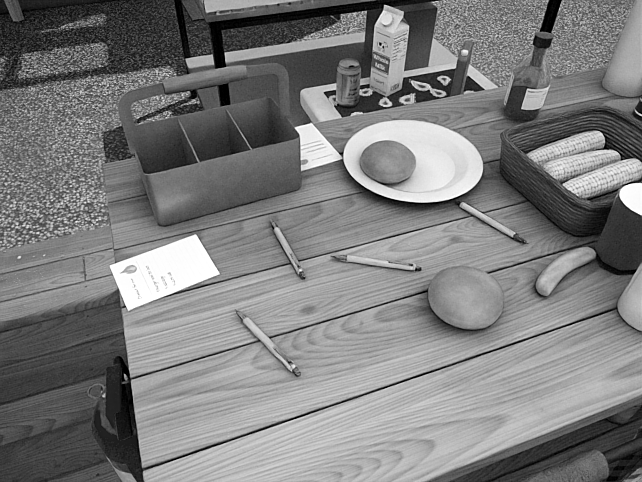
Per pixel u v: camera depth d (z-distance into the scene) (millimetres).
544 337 726
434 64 2684
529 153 969
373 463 601
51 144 2549
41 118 2714
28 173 2385
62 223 2150
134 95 786
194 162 873
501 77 3071
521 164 906
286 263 823
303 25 3575
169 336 722
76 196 2273
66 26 3531
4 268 1970
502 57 3256
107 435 885
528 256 837
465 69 1361
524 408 651
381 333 729
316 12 1708
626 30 1138
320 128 1095
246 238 860
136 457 909
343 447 614
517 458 1253
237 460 602
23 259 2003
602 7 3846
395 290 784
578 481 664
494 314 708
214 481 585
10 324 1787
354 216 901
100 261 1999
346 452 609
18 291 1891
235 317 746
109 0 3852
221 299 769
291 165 903
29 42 3351
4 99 2847
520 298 775
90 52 3258
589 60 3236
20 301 1858
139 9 3749
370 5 1756
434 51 2790
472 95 1198
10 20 3593
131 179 968
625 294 739
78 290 1896
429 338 723
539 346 716
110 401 785
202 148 981
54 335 1757
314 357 700
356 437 622
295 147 881
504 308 762
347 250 843
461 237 866
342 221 892
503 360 699
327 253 841
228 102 1806
